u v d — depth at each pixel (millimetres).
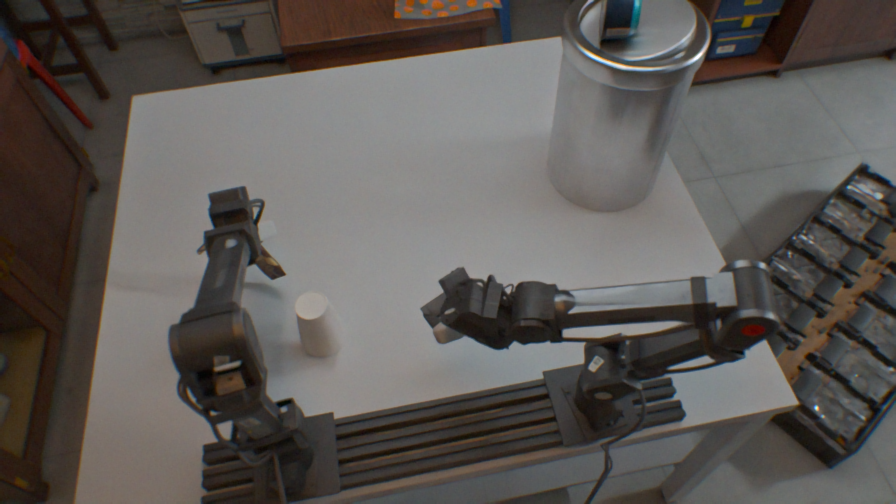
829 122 2588
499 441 1084
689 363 1194
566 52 1161
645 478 1796
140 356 1217
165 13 2900
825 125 2579
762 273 793
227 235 948
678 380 1175
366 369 1196
